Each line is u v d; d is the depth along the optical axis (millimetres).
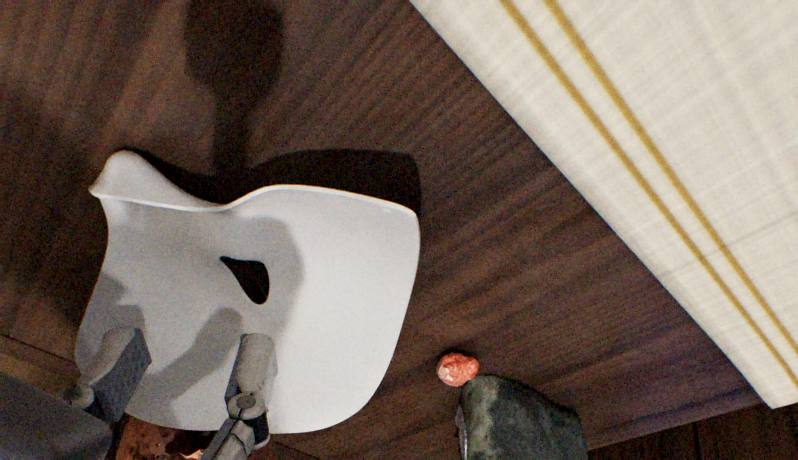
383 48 177
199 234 229
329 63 183
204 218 223
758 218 224
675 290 265
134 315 275
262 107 198
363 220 214
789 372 316
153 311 277
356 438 450
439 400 383
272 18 172
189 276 265
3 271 293
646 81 180
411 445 455
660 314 284
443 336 315
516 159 209
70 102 203
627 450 952
